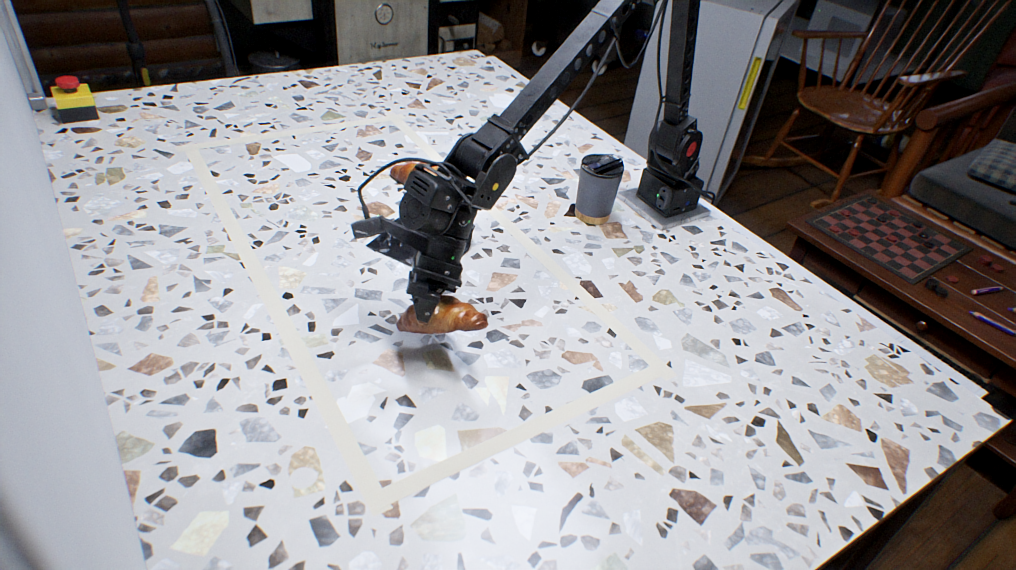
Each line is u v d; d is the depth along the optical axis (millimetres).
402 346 1012
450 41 3347
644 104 2787
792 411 996
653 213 1372
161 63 3380
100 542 474
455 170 916
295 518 776
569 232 1306
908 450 962
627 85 4053
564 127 1675
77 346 747
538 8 4074
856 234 2030
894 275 1897
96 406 738
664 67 2667
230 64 2139
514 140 901
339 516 784
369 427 888
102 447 668
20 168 781
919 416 1017
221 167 1351
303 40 3069
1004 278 1947
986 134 2951
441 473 844
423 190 857
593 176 1267
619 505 837
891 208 2197
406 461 853
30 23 2988
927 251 2009
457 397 945
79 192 1231
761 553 807
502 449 883
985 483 1943
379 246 1199
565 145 1598
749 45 2471
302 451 848
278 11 2886
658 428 942
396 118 1610
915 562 1716
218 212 1230
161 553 728
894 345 1143
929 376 1091
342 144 1481
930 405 1039
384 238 1217
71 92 1408
